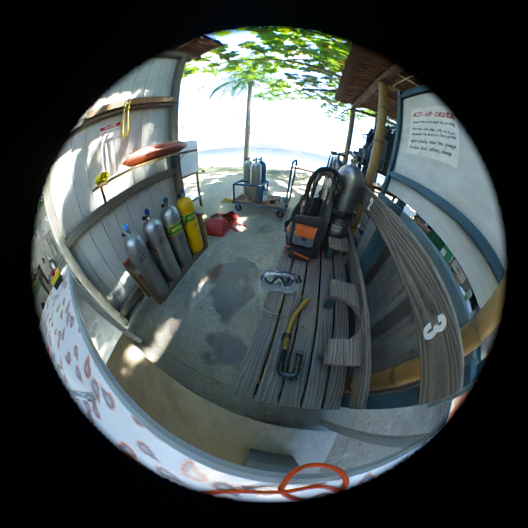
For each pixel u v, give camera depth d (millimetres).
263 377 492
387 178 722
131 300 959
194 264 1517
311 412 623
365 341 437
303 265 970
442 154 164
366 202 696
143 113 410
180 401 467
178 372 747
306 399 421
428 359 134
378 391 379
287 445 340
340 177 652
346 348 444
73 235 305
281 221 2290
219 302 1223
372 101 713
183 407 444
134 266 850
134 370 499
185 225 1280
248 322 1119
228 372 822
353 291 637
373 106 845
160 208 1173
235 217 2182
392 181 690
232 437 365
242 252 1703
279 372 491
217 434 364
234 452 283
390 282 635
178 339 933
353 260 792
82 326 138
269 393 442
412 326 375
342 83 575
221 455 250
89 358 83
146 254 881
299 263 981
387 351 471
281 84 2532
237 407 642
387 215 467
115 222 710
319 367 524
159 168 954
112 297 771
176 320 1044
